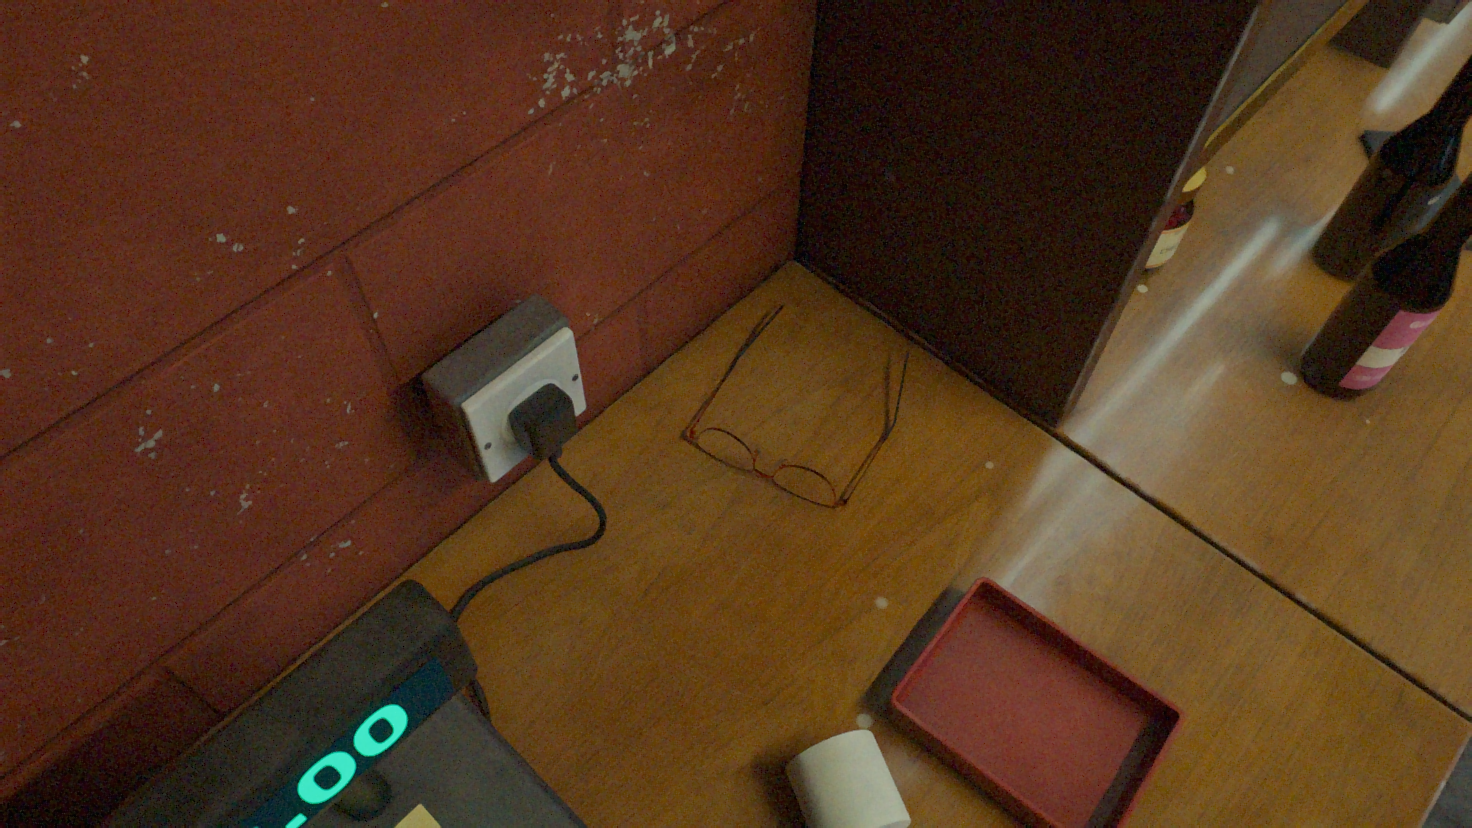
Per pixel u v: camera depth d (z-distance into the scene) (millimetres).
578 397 696
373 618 422
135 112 425
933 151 755
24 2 372
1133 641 750
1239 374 886
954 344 875
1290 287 942
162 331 496
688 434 845
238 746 393
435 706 451
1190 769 700
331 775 417
